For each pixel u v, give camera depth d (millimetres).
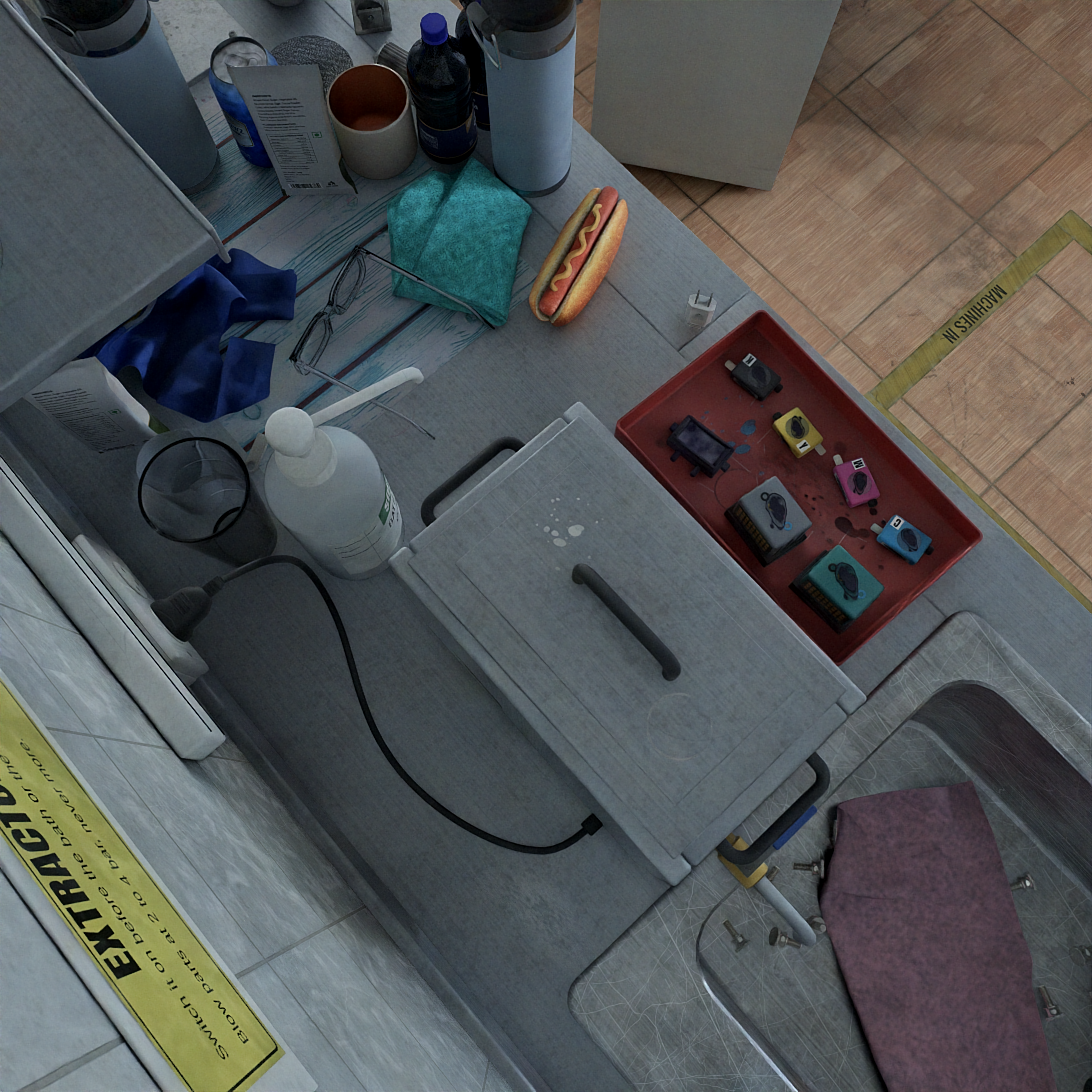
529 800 871
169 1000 370
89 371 785
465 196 988
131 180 534
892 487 942
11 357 507
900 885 1002
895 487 942
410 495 941
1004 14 2149
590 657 670
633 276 1001
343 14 1079
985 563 928
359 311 987
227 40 923
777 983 993
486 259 973
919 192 2036
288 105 867
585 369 975
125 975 355
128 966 362
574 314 958
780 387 956
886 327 1959
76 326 512
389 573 922
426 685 896
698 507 936
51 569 668
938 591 921
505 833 864
